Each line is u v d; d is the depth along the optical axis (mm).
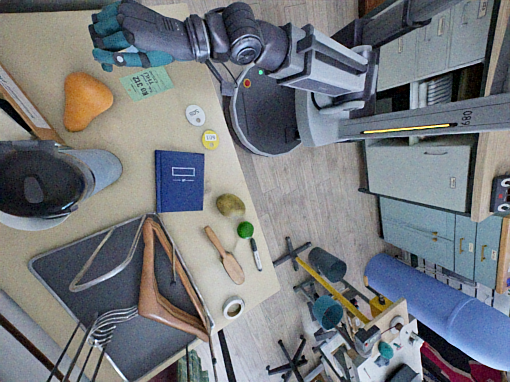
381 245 2484
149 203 519
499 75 549
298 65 447
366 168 1922
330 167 1905
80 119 408
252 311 1911
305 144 924
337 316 1341
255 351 2032
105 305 523
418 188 1574
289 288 2041
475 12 1069
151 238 488
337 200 2038
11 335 440
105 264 501
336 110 754
